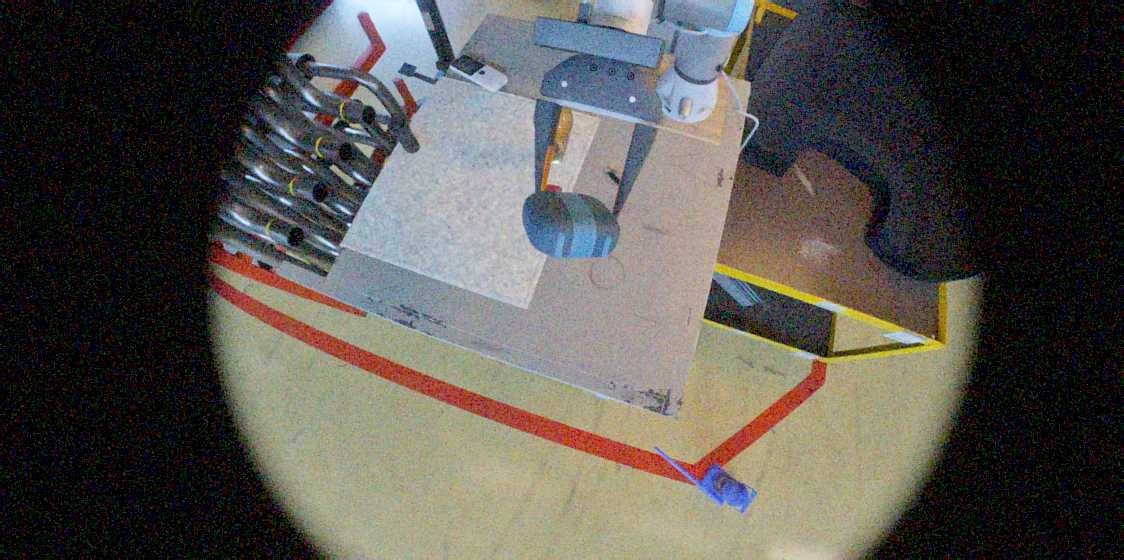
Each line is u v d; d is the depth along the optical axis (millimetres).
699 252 610
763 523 1380
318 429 1390
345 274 566
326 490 1318
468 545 1304
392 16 2108
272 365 1449
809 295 854
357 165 904
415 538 1296
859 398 1549
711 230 625
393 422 1424
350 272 568
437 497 1351
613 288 583
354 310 1289
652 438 1465
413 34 2055
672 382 547
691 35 519
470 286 568
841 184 992
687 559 1329
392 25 2080
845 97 960
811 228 942
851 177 1002
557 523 1351
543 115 387
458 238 590
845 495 1419
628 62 299
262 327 1494
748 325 1409
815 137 948
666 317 574
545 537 1332
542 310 567
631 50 292
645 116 360
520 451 1424
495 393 1484
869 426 1513
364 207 597
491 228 598
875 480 1440
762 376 1560
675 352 559
